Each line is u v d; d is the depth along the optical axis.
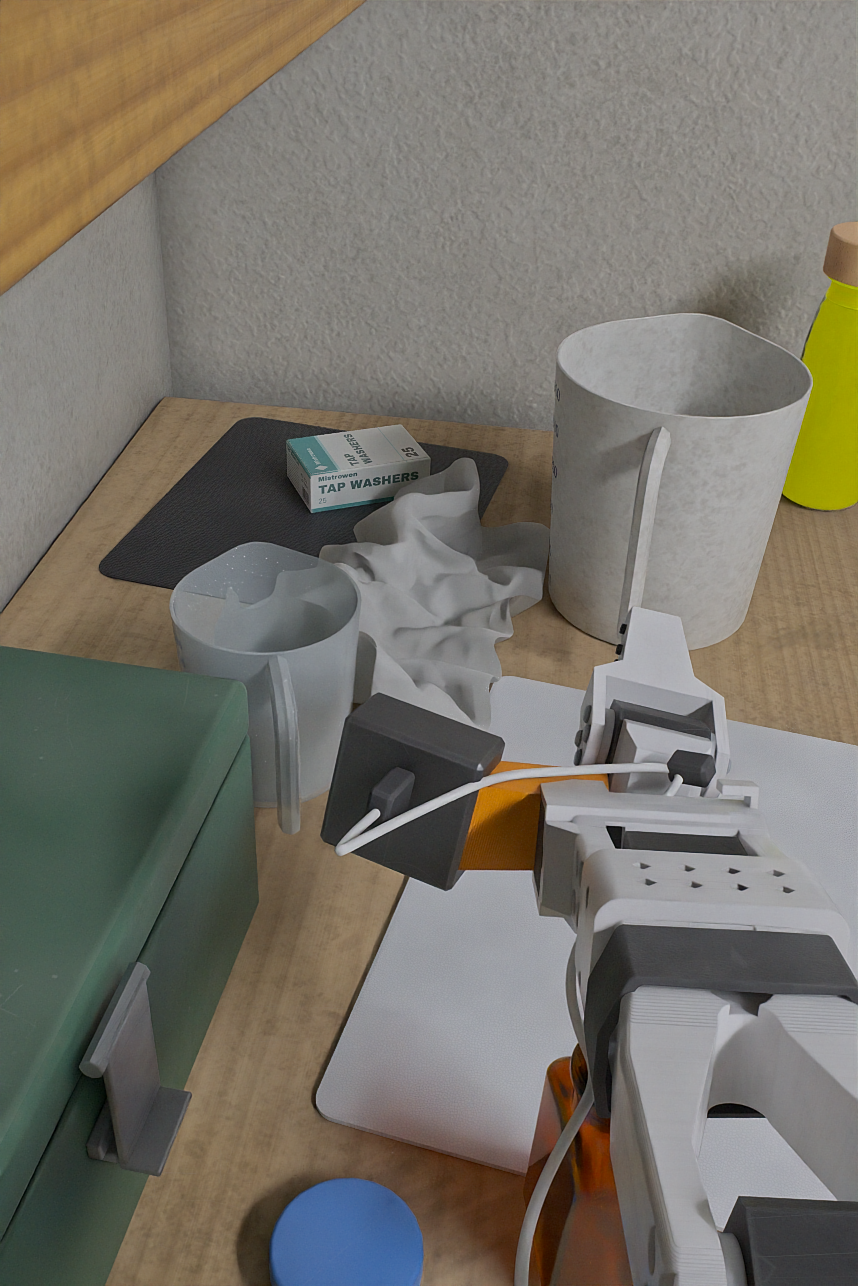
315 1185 0.452
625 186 0.936
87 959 0.391
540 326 1.005
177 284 1.025
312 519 0.882
